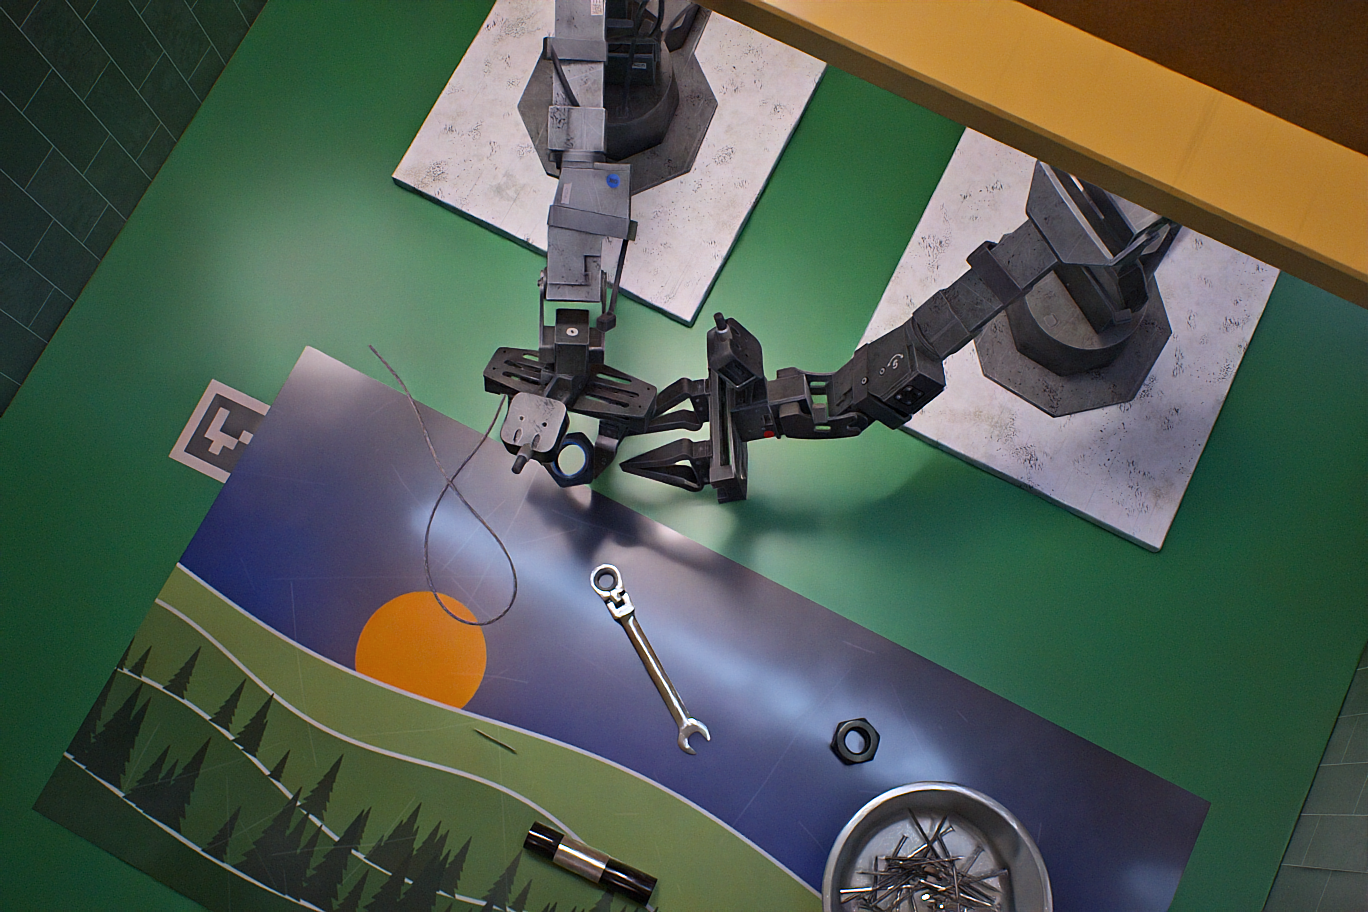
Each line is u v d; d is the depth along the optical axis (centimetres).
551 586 141.3
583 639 140.0
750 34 154.3
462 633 140.3
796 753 137.2
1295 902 127.7
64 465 145.1
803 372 123.7
